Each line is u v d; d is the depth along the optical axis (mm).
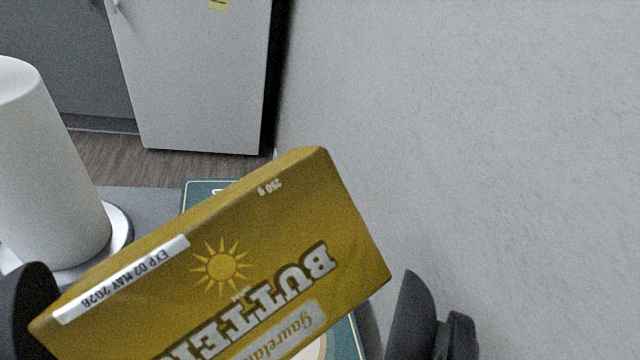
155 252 84
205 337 92
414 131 312
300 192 96
